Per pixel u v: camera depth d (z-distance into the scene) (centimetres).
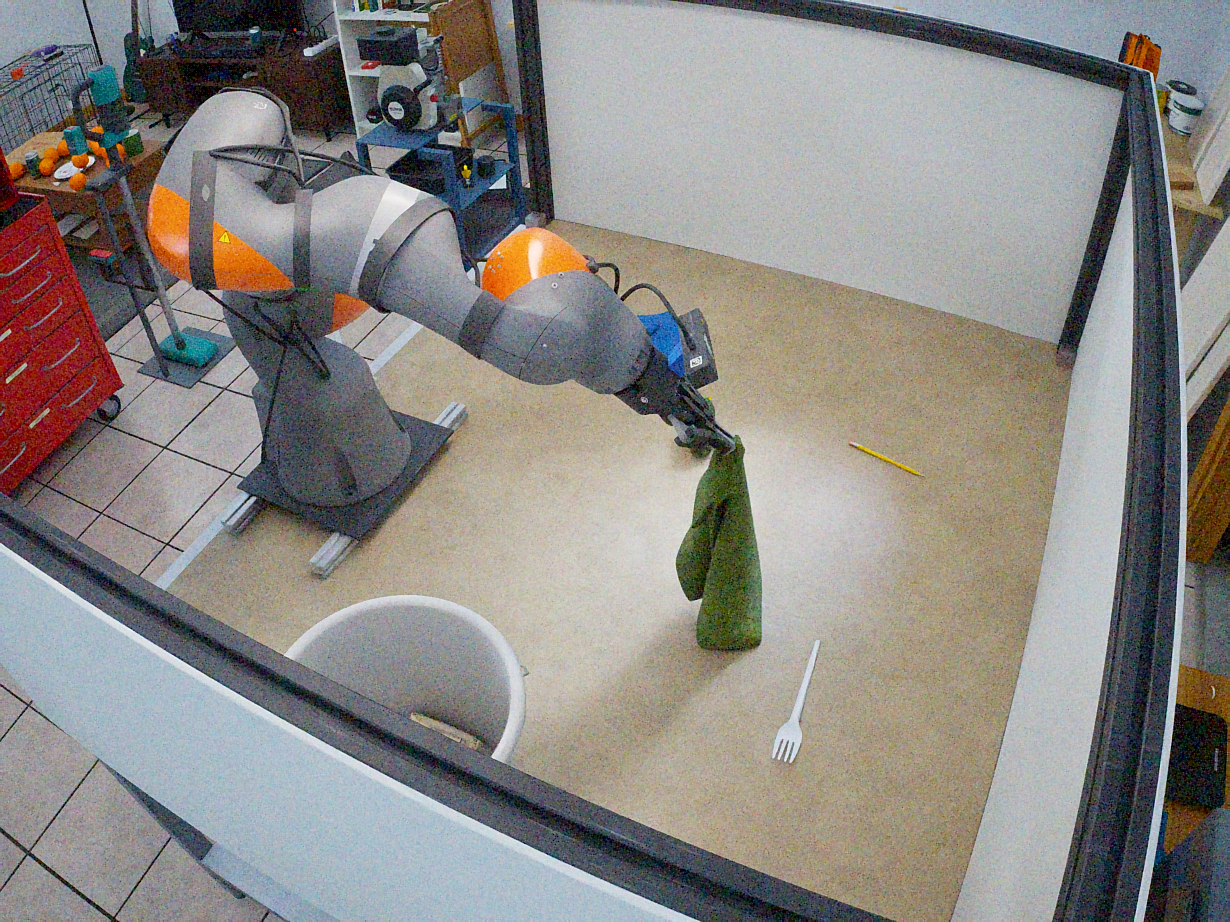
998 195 168.4
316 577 146.6
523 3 183.2
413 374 183.0
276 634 138.6
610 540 149.9
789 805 115.7
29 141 384.8
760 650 133.5
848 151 178.1
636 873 47.8
